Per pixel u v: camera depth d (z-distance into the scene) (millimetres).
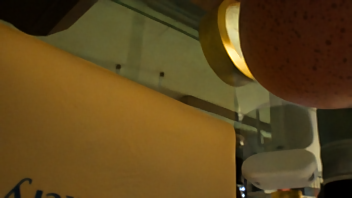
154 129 206
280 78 87
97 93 183
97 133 175
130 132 192
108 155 176
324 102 84
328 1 63
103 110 183
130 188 180
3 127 140
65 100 167
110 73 193
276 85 92
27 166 143
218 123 252
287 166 289
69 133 164
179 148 216
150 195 189
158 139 206
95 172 168
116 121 187
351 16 61
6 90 145
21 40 156
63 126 162
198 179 221
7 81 147
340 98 78
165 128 213
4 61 148
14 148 141
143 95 205
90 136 172
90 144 170
